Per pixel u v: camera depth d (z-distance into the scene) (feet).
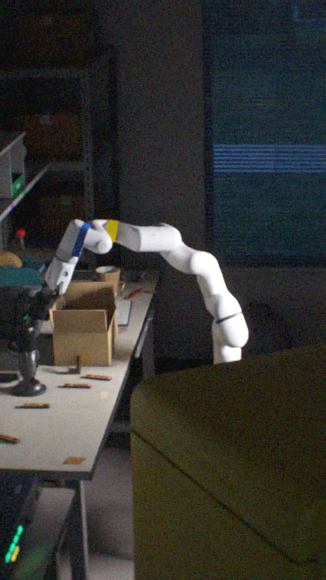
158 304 21.300
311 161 20.248
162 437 9.722
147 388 10.074
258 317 20.100
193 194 20.633
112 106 20.103
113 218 20.050
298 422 9.267
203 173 20.504
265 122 20.082
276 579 8.326
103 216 20.194
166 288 21.195
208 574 9.309
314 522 8.003
